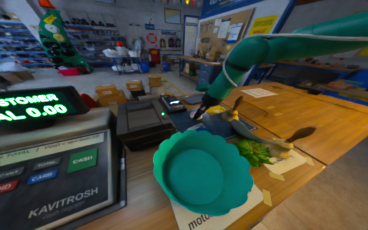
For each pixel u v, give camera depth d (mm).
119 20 4892
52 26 3095
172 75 4242
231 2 2120
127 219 208
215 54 2667
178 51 6417
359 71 2201
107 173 242
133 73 4377
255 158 258
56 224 183
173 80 3653
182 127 443
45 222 182
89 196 211
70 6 4136
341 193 907
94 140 294
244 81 2370
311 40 181
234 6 2056
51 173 227
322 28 171
